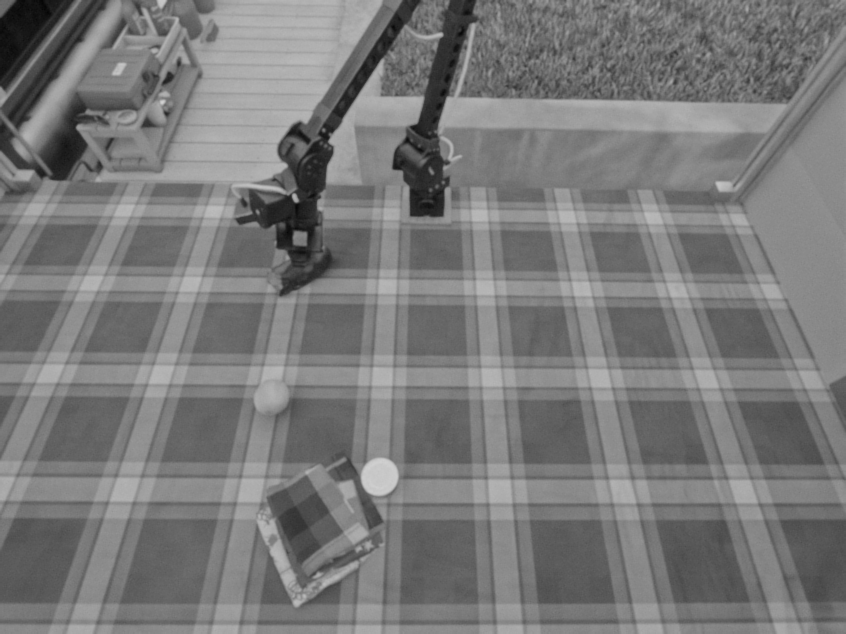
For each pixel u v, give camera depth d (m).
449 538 0.777
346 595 0.731
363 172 2.094
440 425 0.876
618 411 0.898
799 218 1.013
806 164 0.995
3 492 0.797
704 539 0.784
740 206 1.187
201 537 0.769
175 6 2.642
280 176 0.816
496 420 0.883
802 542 0.785
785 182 1.053
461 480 0.825
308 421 0.874
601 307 1.019
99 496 0.798
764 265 1.090
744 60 2.268
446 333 0.977
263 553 0.759
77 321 0.972
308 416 0.879
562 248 1.102
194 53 2.506
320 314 0.994
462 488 0.818
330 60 2.709
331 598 0.729
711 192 1.196
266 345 0.954
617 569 0.758
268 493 0.789
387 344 0.961
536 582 0.746
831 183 0.933
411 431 0.869
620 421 0.887
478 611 0.724
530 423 0.881
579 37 2.498
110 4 3.489
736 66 2.278
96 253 1.064
